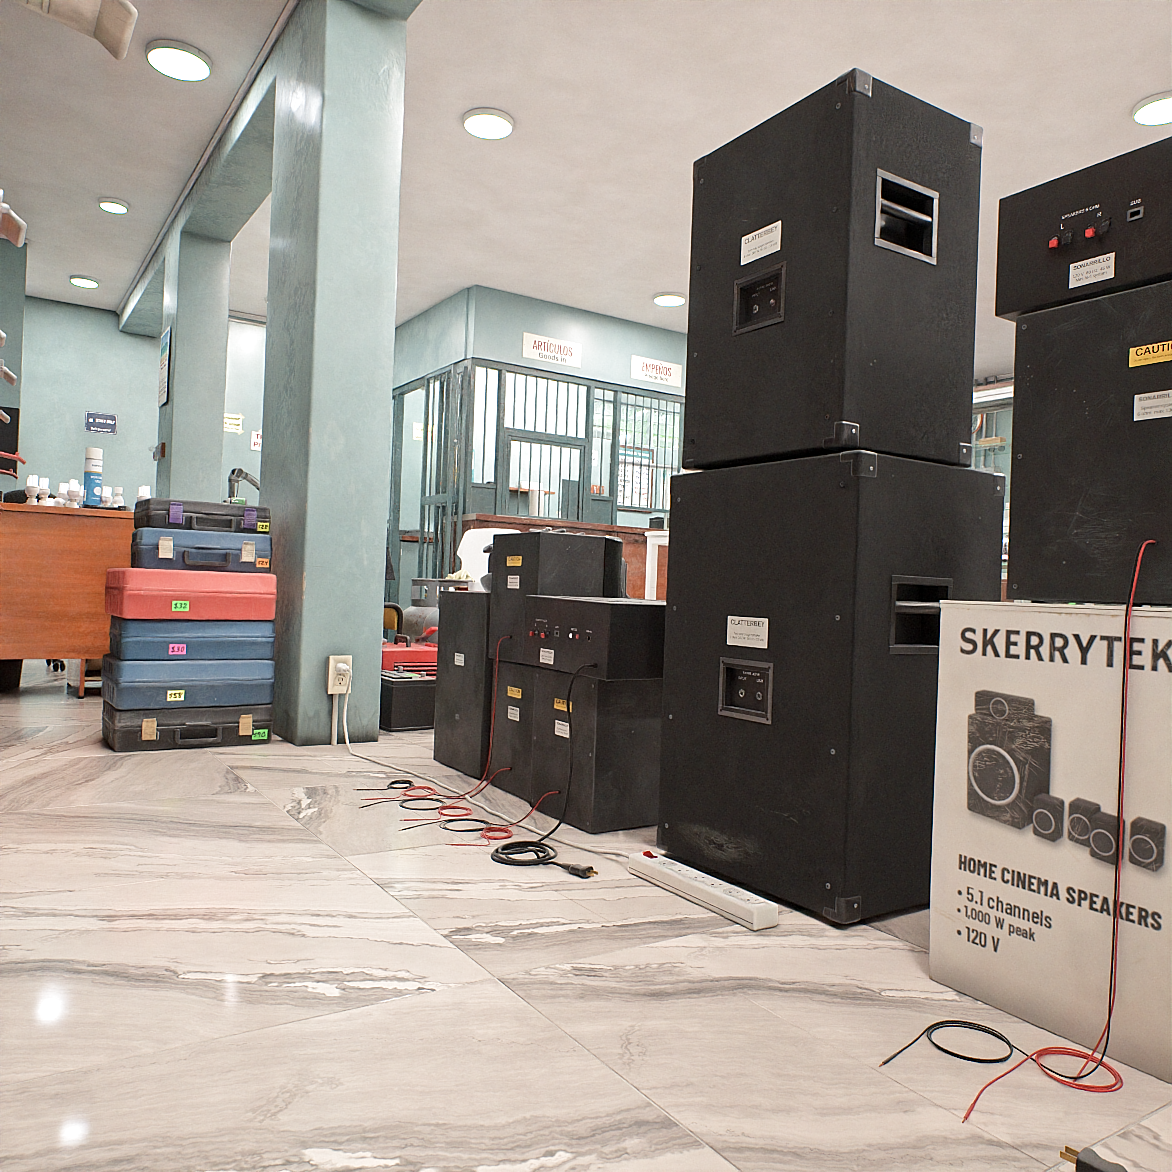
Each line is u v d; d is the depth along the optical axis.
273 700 3.045
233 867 1.620
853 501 1.428
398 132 2.958
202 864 1.630
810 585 1.496
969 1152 0.860
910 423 1.559
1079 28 3.366
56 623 3.606
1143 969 1.024
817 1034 1.082
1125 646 1.048
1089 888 1.077
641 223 5.299
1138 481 1.097
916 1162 0.842
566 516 6.968
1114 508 1.119
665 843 1.780
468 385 6.520
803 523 1.513
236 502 6.953
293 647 2.877
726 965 1.274
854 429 1.486
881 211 1.529
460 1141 0.847
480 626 2.440
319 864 1.656
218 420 4.979
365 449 2.914
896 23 3.378
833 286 1.499
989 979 1.178
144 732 2.629
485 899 1.505
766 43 3.530
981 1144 0.874
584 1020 1.095
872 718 1.446
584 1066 0.989
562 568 2.219
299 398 2.920
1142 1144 0.884
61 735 2.849
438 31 3.534
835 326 1.493
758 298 1.669
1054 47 3.486
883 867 1.465
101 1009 1.076
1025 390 1.218
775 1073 0.990
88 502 3.878
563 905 1.490
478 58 3.704
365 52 2.896
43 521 3.577
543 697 2.100
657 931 1.392
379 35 2.920
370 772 2.472
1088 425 1.148
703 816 1.692
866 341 1.500
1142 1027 1.023
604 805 1.938
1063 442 1.173
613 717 1.947
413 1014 1.093
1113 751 1.060
